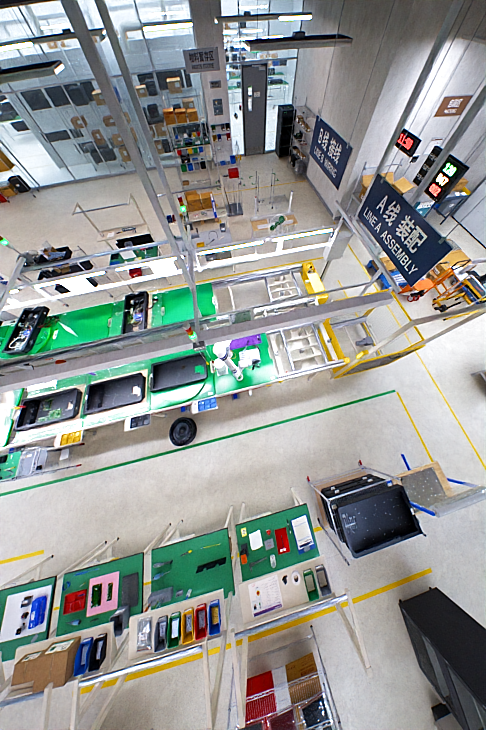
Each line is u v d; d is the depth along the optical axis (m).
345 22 3.711
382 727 1.850
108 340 1.945
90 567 1.893
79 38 0.631
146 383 2.714
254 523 2.020
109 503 2.768
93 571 1.878
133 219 5.799
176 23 3.732
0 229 5.830
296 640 2.151
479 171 4.788
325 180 5.535
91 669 1.313
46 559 2.430
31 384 1.700
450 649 1.659
